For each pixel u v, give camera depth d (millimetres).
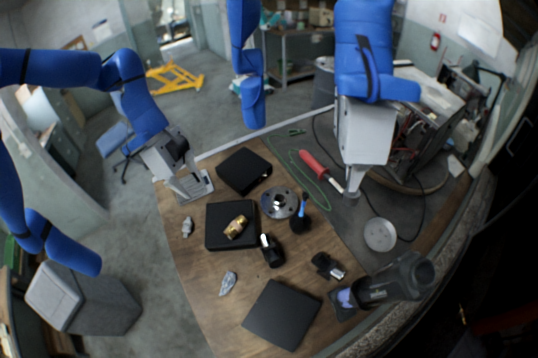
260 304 408
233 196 637
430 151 479
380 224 528
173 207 622
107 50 2332
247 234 516
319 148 737
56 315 474
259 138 790
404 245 491
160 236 1505
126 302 1020
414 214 546
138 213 1642
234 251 530
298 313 390
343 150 237
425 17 2099
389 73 172
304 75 2713
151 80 3532
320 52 3053
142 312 1121
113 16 1932
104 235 1503
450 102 452
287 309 398
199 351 979
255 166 651
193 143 2143
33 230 247
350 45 167
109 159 2130
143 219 1603
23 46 887
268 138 782
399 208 565
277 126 823
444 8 1576
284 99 2569
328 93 1724
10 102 435
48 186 952
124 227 1556
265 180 667
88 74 219
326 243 528
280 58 2836
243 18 402
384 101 196
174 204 629
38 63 120
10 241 728
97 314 722
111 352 864
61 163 1761
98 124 2746
